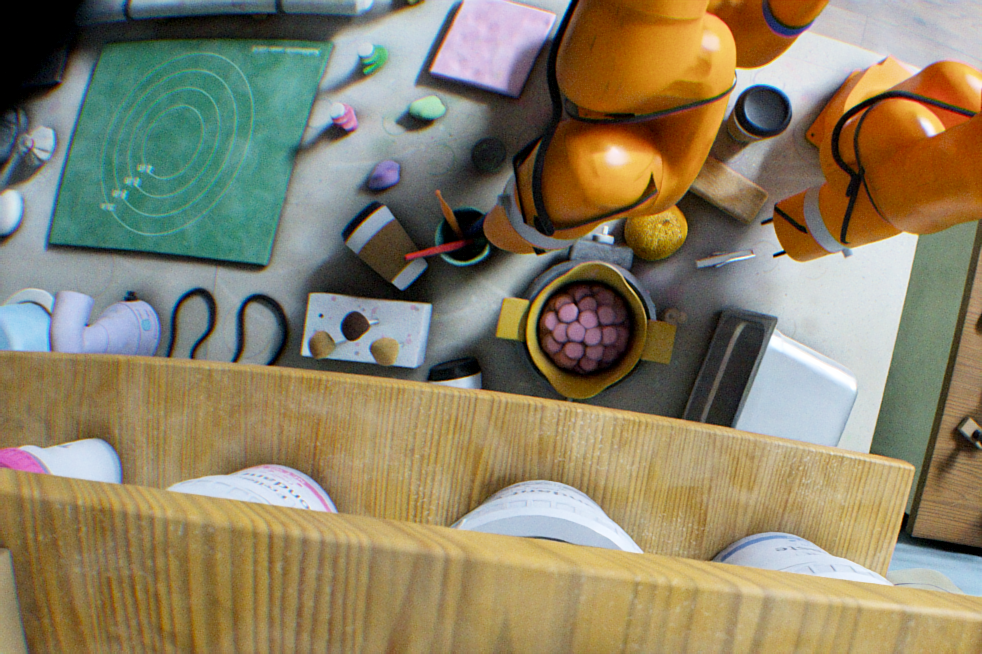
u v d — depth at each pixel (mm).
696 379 936
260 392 407
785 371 823
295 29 665
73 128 607
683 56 406
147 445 396
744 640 217
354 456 436
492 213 545
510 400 448
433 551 190
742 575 220
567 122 454
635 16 368
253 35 650
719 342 923
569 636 205
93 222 664
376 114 740
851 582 235
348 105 726
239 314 781
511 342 879
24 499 152
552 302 816
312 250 780
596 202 475
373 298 792
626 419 467
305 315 806
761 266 912
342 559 184
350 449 434
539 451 462
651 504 489
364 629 192
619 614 206
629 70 398
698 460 485
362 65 710
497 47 730
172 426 397
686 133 475
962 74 608
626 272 805
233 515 176
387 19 695
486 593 196
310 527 182
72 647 170
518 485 446
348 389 421
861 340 970
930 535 1226
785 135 858
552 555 202
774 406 834
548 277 785
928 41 1619
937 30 1611
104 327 646
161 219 698
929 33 1611
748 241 897
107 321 653
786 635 219
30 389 354
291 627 187
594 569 202
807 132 855
